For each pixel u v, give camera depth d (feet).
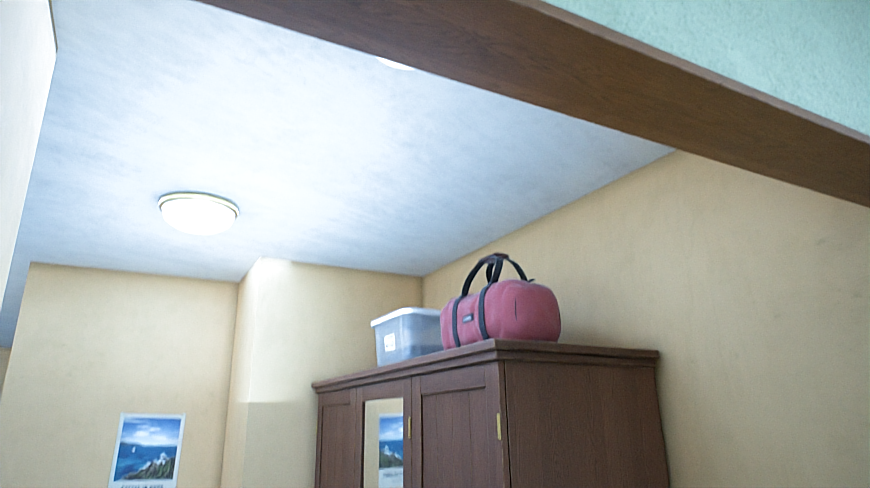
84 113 4.963
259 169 6.077
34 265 9.210
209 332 10.189
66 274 9.388
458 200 6.985
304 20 1.976
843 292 4.237
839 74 3.097
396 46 2.117
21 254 8.852
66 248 8.595
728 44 2.607
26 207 7.012
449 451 5.278
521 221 7.734
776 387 4.576
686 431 5.239
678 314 5.481
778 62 2.794
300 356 9.003
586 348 5.127
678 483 5.242
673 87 2.401
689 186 5.563
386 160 5.913
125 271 9.817
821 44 3.094
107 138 5.391
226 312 10.423
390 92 4.716
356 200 6.941
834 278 4.304
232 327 10.400
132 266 9.581
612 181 6.495
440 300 9.735
